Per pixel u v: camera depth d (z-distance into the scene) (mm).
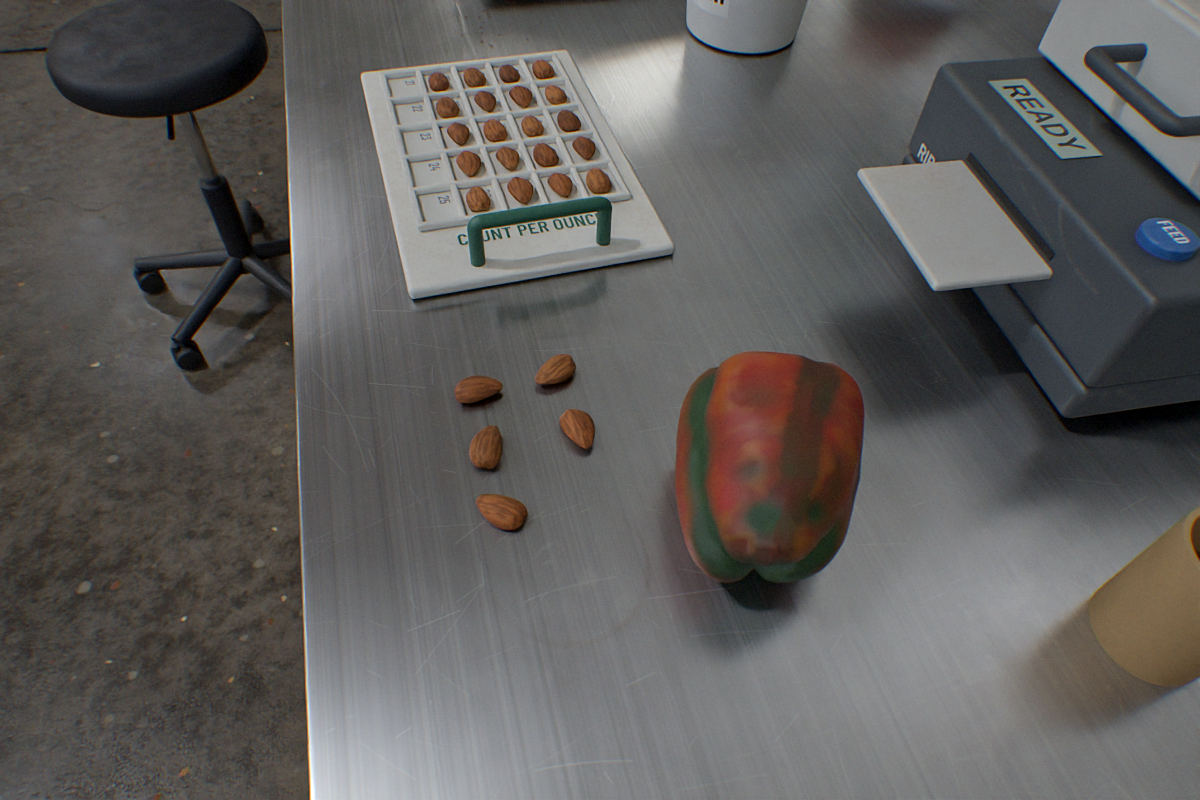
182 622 1235
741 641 304
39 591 1258
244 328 1635
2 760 1100
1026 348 385
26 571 1278
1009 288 395
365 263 431
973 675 299
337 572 315
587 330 406
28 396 1502
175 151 2013
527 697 287
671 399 379
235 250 1587
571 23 615
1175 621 275
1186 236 328
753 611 312
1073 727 288
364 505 335
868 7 653
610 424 368
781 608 313
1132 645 295
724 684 293
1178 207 350
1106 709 293
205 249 1784
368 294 416
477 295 419
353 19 605
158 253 1769
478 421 366
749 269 441
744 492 280
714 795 269
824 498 281
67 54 1223
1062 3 410
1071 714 291
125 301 1671
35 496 1366
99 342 1595
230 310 1666
